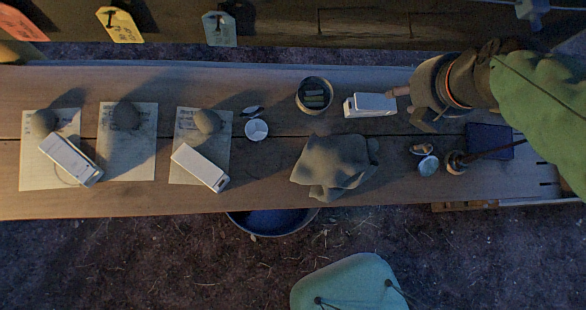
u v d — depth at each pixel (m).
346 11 0.531
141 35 0.536
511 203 1.244
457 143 0.778
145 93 0.690
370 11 0.534
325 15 0.538
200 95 0.707
